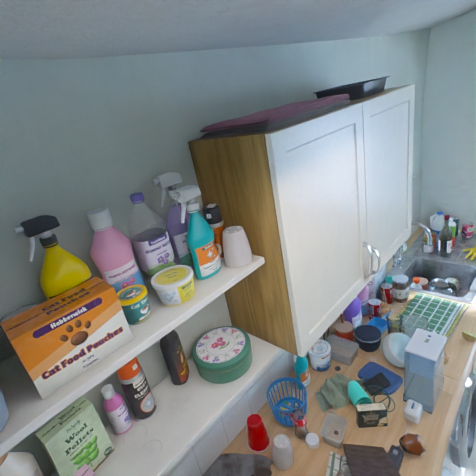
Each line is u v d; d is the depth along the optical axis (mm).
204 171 1001
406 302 1942
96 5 468
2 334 728
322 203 1008
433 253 2378
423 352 1270
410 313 1822
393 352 1487
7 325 601
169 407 950
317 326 1090
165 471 795
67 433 756
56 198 763
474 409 1886
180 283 779
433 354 1253
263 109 1220
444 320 1723
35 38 571
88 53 729
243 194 925
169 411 937
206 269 883
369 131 1153
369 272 1341
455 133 2385
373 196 1272
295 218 917
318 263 1045
